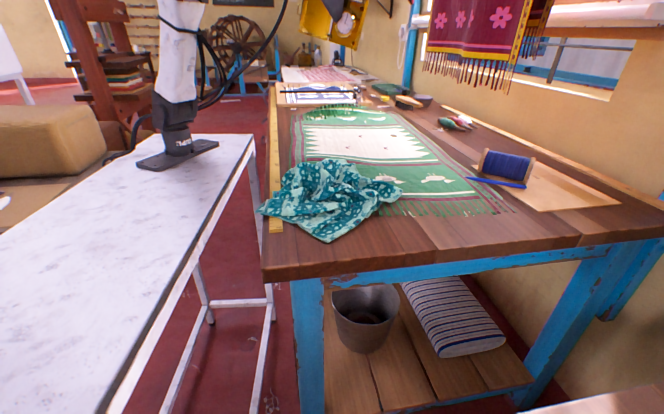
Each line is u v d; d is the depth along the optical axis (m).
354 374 0.917
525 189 0.685
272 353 1.197
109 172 0.649
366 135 1.019
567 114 0.910
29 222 0.481
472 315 1.026
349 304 1.088
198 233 0.474
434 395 0.889
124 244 0.439
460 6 0.860
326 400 0.850
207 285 1.502
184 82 0.621
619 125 0.773
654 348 0.737
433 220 0.570
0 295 0.352
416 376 0.916
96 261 0.406
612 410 0.344
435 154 0.876
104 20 2.367
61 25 6.022
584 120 0.861
